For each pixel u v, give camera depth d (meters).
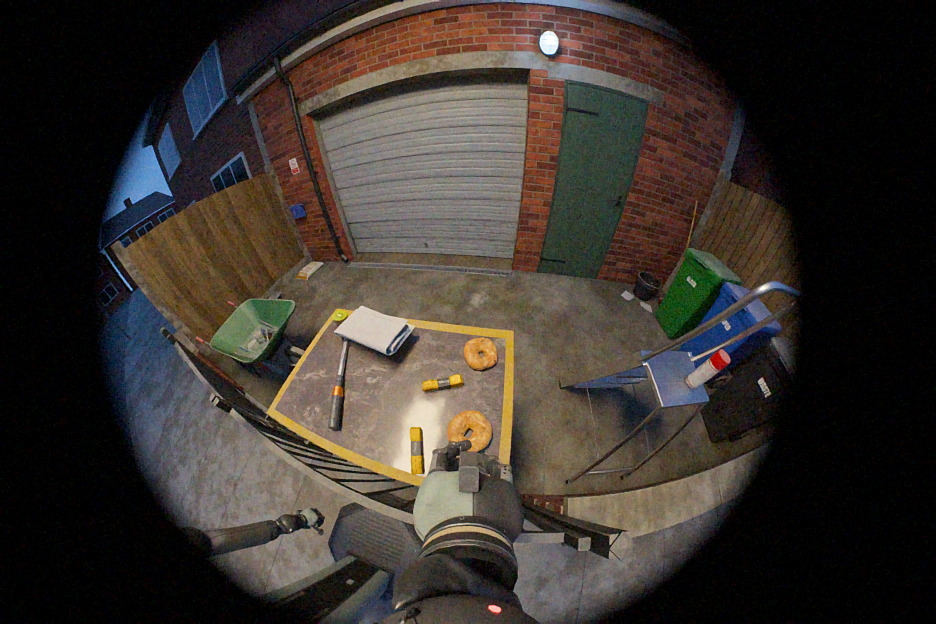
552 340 1.581
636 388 1.130
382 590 0.309
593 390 1.202
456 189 2.084
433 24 0.805
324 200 2.195
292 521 0.351
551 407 1.170
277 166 1.893
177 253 0.984
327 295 2.261
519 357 1.496
